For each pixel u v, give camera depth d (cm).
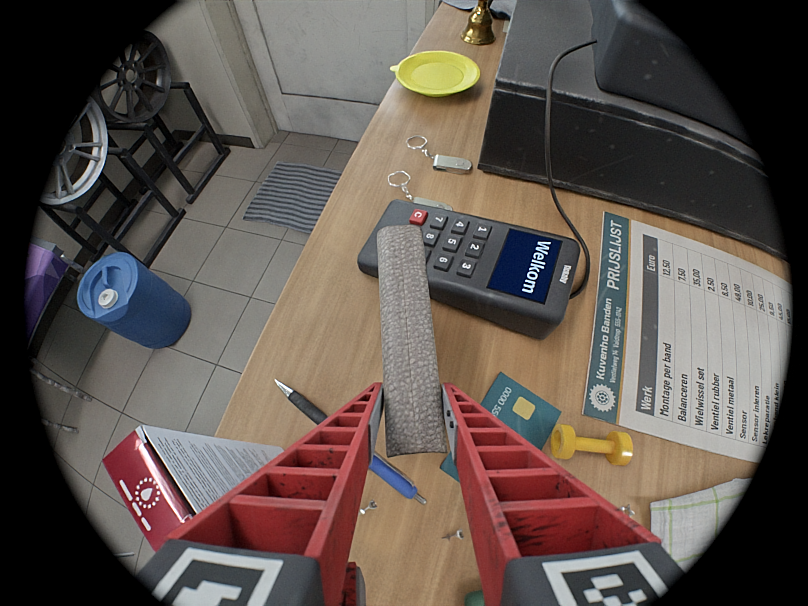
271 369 26.2
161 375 122.1
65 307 135.4
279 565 5.0
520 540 6.7
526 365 26.2
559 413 24.4
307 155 171.7
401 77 40.5
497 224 27.2
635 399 24.6
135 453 10.2
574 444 21.4
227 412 24.8
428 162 35.8
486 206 33.1
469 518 8.9
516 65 26.4
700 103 22.0
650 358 26.0
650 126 24.7
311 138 177.6
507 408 24.6
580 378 25.6
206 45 124.1
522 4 32.6
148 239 150.6
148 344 120.7
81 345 127.4
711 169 25.6
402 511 21.9
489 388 25.4
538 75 25.8
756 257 30.5
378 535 21.3
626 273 29.4
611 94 24.9
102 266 103.6
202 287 138.5
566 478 7.8
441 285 25.5
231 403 25.1
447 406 14.2
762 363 25.4
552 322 23.1
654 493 21.8
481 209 32.9
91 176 112.5
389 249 18.7
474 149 36.7
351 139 174.2
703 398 24.4
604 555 5.1
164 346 125.5
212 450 14.1
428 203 32.3
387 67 134.8
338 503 7.0
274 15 123.2
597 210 32.9
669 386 24.9
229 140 174.0
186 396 118.7
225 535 6.6
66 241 132.4
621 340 26.7
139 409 116.3
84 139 112.7
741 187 25.6
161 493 9.7
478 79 39.9
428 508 22.0
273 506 6.8
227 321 131.6
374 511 21.9
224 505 6.7
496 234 26.7
